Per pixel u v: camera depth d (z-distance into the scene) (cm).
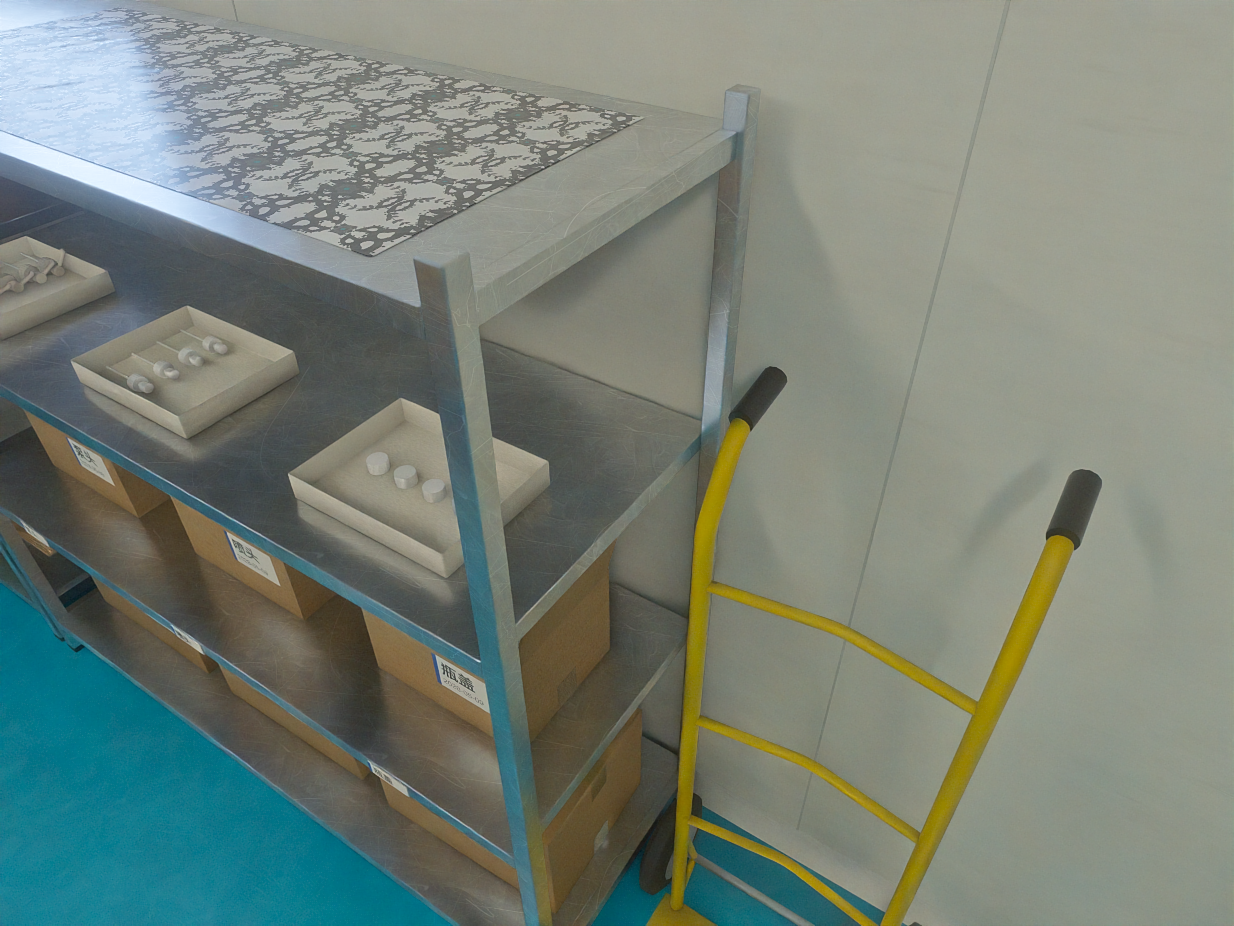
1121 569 103.2
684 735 127.3
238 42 121.2
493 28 110.9
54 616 204.9
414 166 84.9
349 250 70.7
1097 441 96.3
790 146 97.5
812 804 166.7
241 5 134.2
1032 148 84.0
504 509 104.8
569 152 87.9
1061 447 99.0
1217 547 95.3
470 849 158.2
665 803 170.0
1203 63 73.3
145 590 155.6
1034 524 106.4
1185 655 104.7
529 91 104.1
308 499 108.4
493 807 123.7
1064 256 87.7
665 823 158.7
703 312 116.9
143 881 170.0
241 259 73.6
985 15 80.2
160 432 121.0
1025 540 108.4
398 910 165.8
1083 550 104.6
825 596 133.6
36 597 205.8
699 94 100.1
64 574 217.2
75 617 206.4
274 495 110.7
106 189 80.5
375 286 65.9
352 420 123.2
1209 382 86.6
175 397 127.2
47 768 188.9
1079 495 85.3
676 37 97.9
